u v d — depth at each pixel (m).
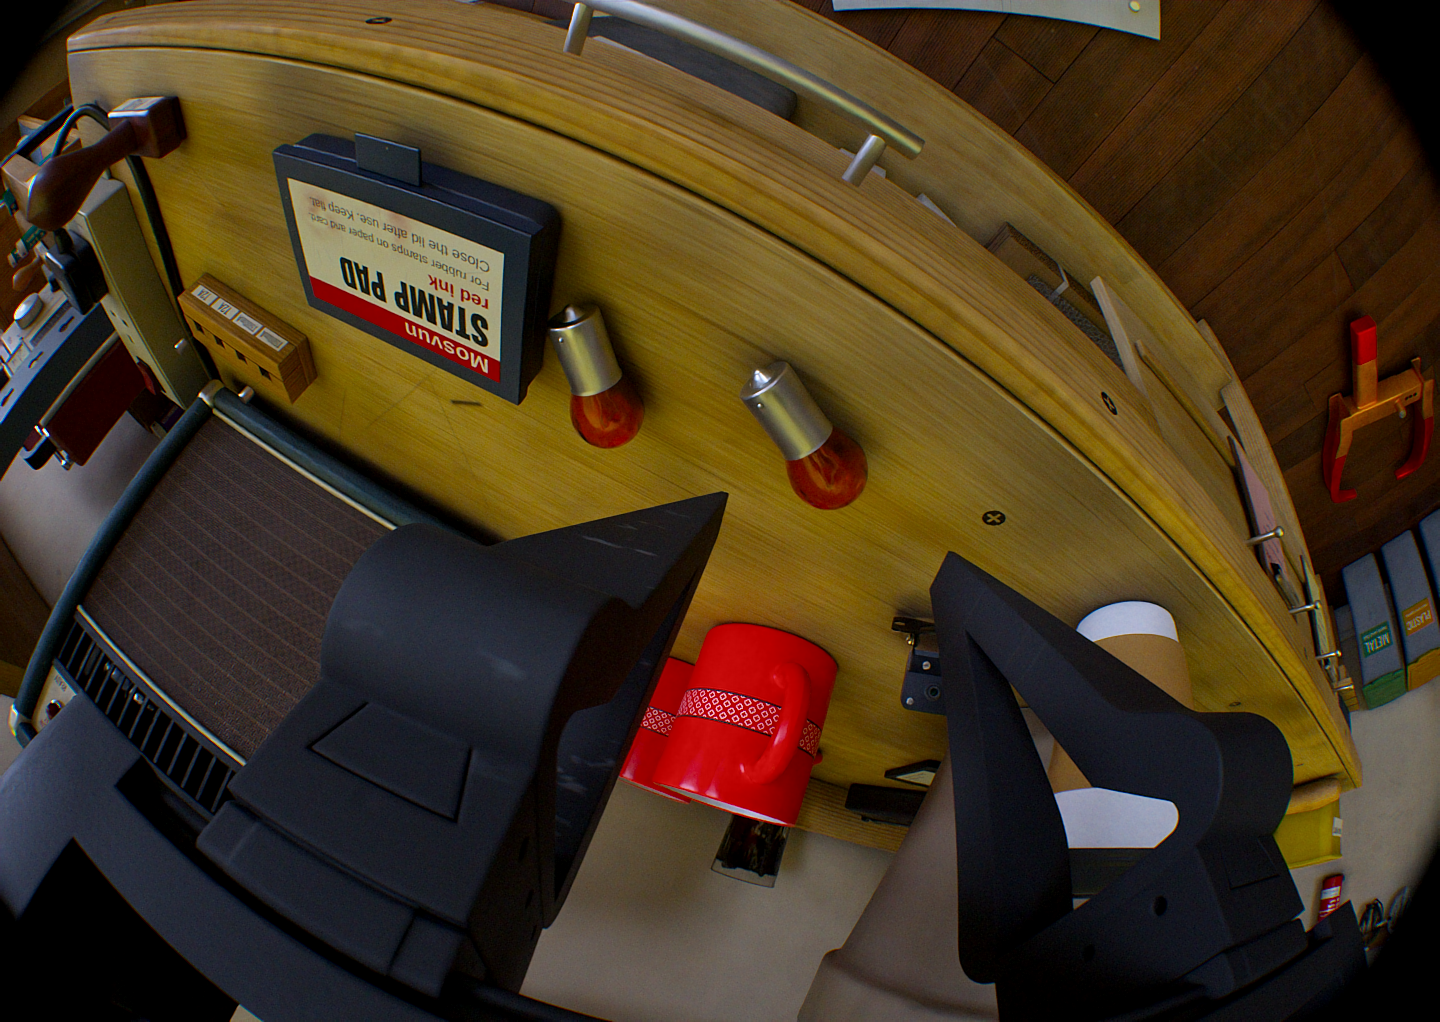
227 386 0.291
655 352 0.150
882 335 0.120
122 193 0.140
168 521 0.222
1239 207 0.522
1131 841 0.103
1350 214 0.356
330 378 0.226
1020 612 0.076
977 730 0.076
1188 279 0.683
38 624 0.275
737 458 0.176
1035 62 0.540
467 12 0.175
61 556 0.378
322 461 0.271
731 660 0.268
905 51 0.615
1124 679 0.058
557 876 0.055
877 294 0.112
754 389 0.132
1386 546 0.713
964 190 0.622
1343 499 0.722
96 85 0.080
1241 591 0.130
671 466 0.192
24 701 0.121
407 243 0.119
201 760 0.229
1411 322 0.357
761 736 0.241
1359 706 0.749
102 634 0.174
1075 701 0.057
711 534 0.095
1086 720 0.053
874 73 0.534
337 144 0.107
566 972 0.453
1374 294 0.409
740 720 0.246
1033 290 0.236
